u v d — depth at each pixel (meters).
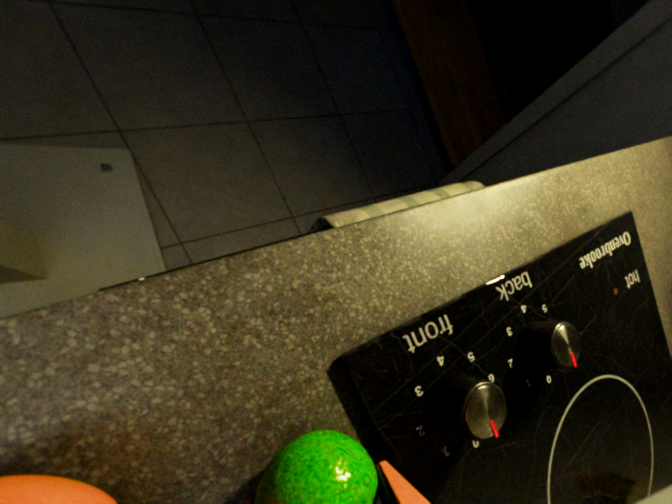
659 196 0.321
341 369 0.138
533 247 0.211
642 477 0.261
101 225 0.726
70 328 0.095
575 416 0.217
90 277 0.712
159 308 0.106
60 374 0.093
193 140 0.839
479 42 1.433
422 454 0.151
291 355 0.128
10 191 0.656
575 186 0.242
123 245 0.745
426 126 1.249
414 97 1.226
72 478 0.094
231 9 0.904
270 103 0.946
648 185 0.309
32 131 0.685
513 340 0.188
